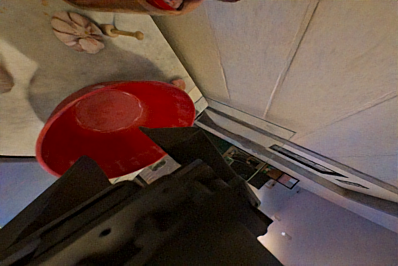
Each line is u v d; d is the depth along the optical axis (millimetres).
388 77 151
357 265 1829
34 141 262
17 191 320
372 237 1947
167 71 359
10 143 239
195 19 220
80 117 284
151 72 330
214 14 193
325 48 157
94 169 102
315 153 510
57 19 171
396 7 104
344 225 2423
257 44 202
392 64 138
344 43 143
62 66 217
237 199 53
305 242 2796
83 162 98
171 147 58
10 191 309
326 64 174
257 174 3292
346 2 115
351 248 2047
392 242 1734
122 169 313
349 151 362
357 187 910
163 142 65
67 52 210
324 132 338
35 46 186
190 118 353
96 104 289
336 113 250
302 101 270
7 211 337
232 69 296
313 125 335
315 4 127
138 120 396
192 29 245
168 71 361
